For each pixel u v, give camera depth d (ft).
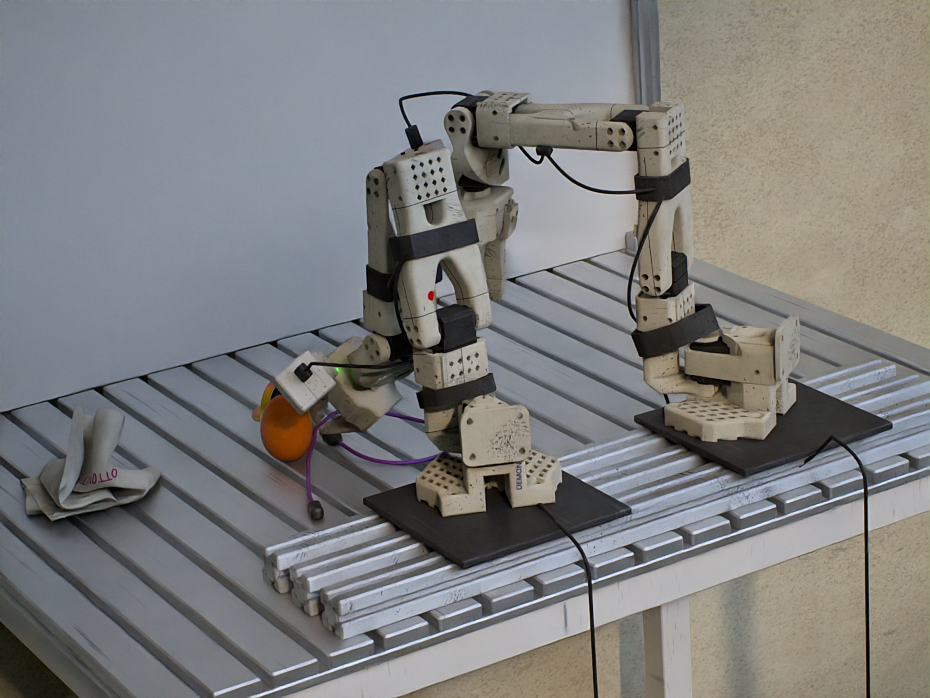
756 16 8.594
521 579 5.850
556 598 5.871
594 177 8.064
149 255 7.271
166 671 5.538
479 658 5.835
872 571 9.631
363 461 6.619
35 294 7.107
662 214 6.205
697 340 6.358
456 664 5.803
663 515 6.058
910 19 9.011
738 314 7.521
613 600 6.011
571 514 5.909
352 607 5.609
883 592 9.696
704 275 7.890
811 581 9.452
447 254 6.032
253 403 7.095
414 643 5.680
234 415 7.003
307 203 7.512
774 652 9.435
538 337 7.446
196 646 5.645
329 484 6.486
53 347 7.181
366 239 7.657
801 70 8.774
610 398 6.933
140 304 7.296
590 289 7.887
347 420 6.488
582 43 7.901
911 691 9.936
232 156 7.333
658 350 6.352
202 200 7.317
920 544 9.748
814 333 7.319
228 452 6.743
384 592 5.646
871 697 9.810
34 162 7.000
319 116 7.456
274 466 6.696
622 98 8.042
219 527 6.351
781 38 8.684
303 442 6.593
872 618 9.698
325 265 7.602
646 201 6.222
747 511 6.147
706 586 6.163
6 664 7.552
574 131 6.255
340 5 7.396
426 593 5.732
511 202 6.577
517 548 5.770
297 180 7.472
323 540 5.910
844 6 8.814
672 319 6.321
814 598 9.485
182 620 5.778
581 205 8.065
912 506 6.479
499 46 7.736
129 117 7.122
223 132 7.296
